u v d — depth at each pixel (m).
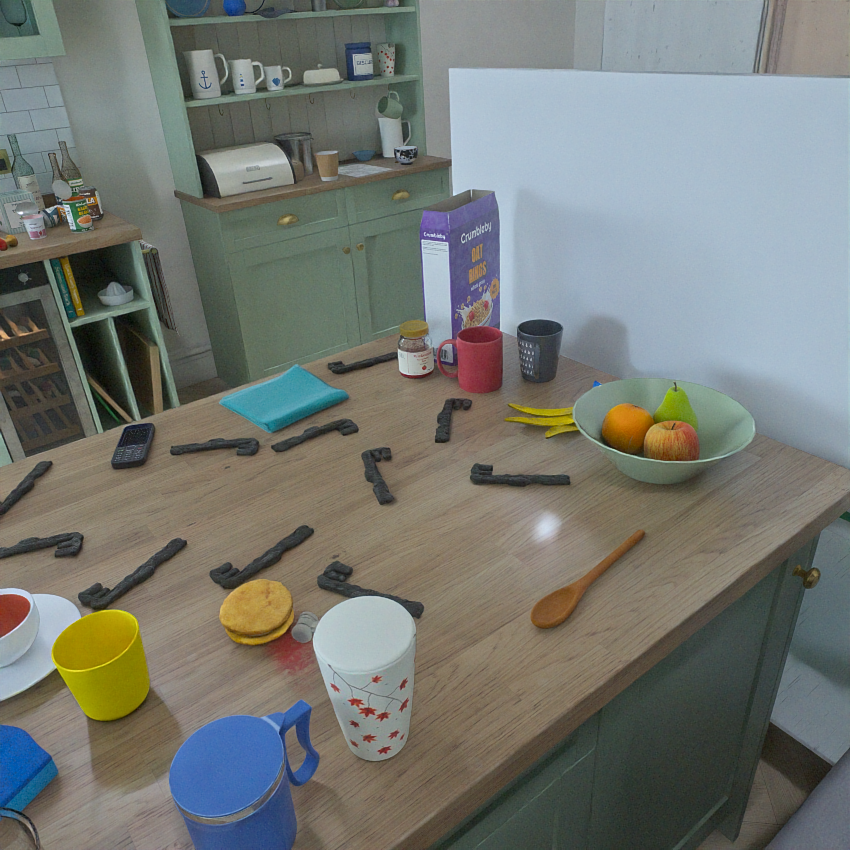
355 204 3.231
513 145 1.431
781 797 1.551
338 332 3.427
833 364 1.057
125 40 2.835
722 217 1.121
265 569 0.905
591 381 1.306
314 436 1.181
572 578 0.860
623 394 1.133
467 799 0.641
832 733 1.419
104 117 2.887
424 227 1.287
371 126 3.603
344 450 1.144
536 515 0.970
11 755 0.658
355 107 3.514
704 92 1.078
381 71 3.398
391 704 0.616
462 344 1.257
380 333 3.572
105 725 0.714
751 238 1.094
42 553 0.958
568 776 0.854
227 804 0.525
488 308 1.453
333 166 3.107
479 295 1.407
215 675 0.761
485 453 1.113
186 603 0.859
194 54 2.806
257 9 3.041
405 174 3.301
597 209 1.314
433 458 1.109
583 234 1.361
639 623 0.791
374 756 0.656
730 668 1.092
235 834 0.535
